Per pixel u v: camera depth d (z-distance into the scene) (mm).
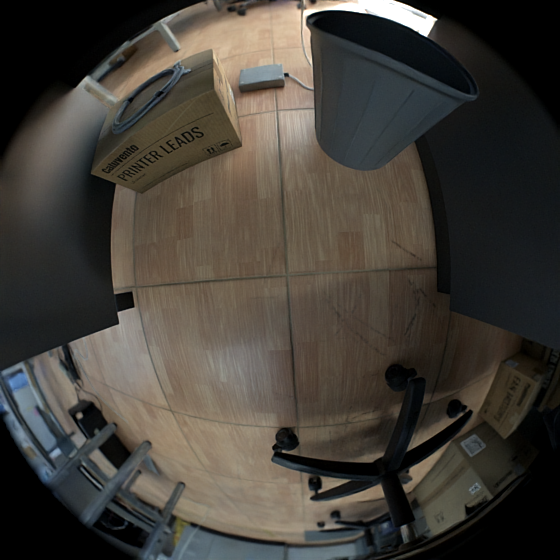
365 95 117
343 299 339
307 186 320
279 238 334
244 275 345
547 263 59
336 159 296
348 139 217
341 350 351
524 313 98
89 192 204
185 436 417
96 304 250
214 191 330
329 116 192
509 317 125
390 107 118
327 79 123
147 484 601
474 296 201
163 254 350
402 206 312
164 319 367
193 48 251
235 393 377
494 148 93
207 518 631
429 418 364
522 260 101
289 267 339
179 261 350
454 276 251
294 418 377
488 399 328
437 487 285
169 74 135
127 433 466
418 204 308
